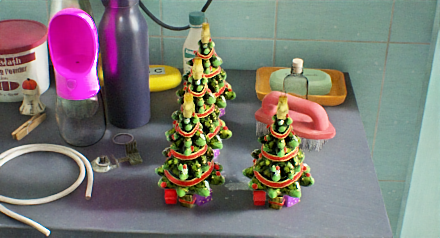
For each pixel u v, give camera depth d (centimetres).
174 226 86.9
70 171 96.9
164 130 106.6
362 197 92.4
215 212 89.4
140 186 94.1
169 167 87.5
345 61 123.6
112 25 97.9
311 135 99.6
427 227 123.5
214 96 96.6
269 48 122.9
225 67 125.1
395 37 120.8
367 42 121.5
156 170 90.8
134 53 100.0
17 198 91.4
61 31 97.9
